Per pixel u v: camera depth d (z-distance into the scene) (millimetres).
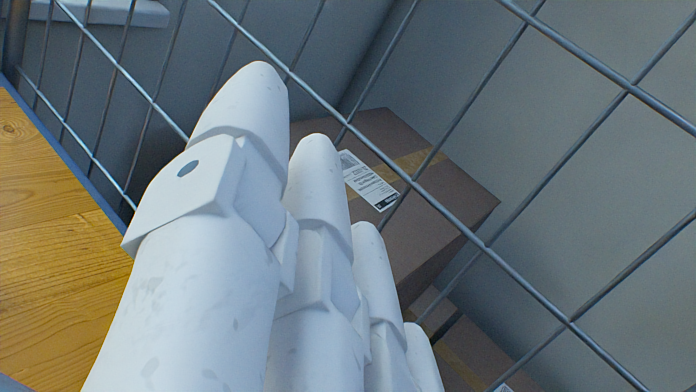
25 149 526
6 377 354
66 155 548
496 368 1269
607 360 284
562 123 1201
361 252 97
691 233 1104
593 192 1197
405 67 1397
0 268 417
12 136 531
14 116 554
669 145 1091
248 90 73
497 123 1288
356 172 937
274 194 63
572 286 1273
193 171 54
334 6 1192
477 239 315
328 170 90
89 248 472
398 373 76
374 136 1101
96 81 851
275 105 76
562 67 1175
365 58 1461
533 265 1317
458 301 1465
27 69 749
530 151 1257
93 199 518
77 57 532
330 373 55
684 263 1124
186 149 64
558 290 1295
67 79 809
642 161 1126
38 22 713
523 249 1322
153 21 808
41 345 387
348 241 80
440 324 1294
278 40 1127
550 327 1328
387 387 71
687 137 1070
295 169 90
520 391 1247
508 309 1383
